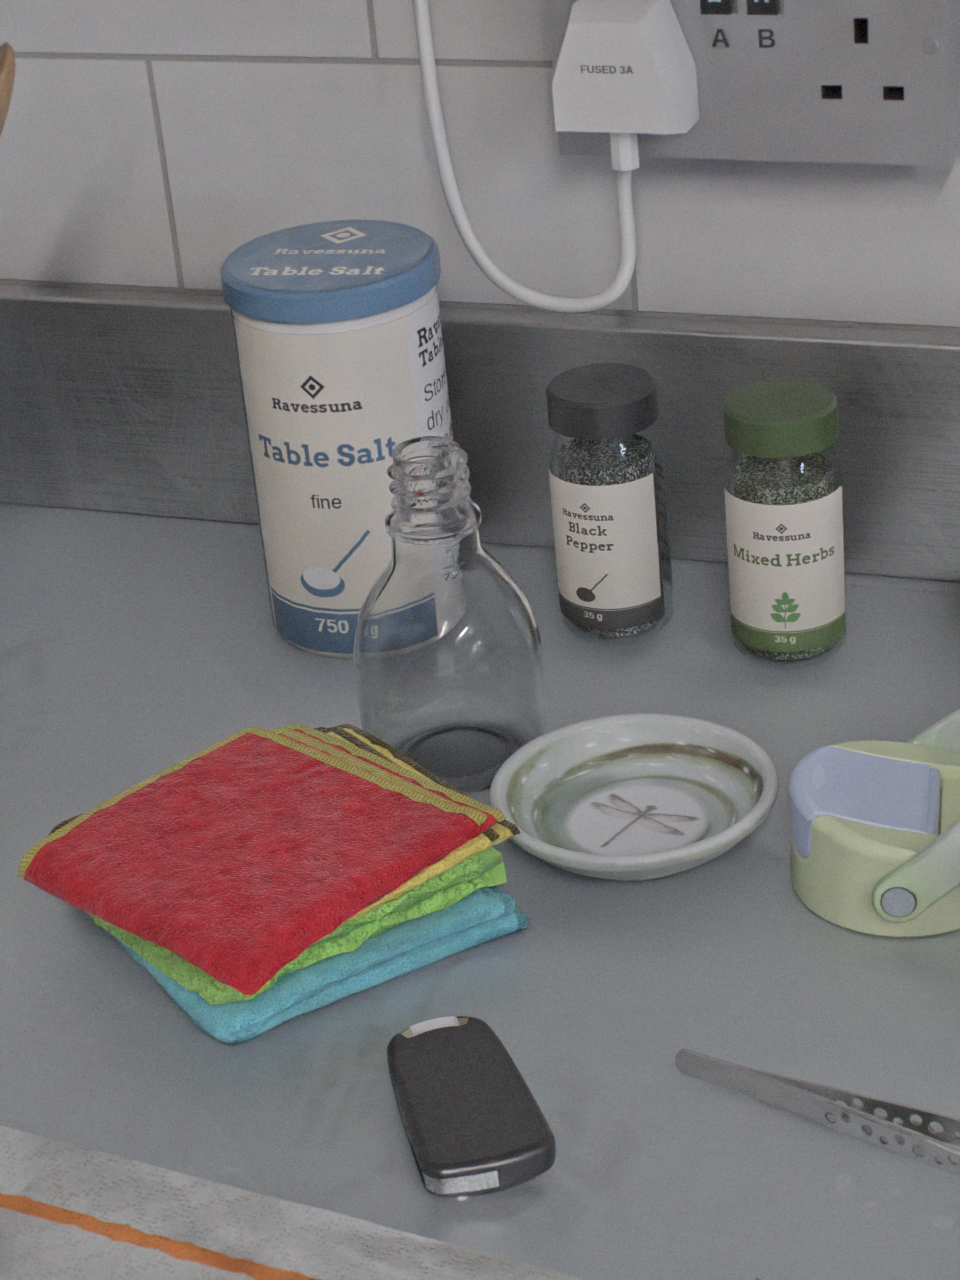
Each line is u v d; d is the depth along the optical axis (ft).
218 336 3.724
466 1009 2.771
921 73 3.133
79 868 2.843
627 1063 2.668
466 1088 2.573
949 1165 2.467
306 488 3.357
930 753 2.944
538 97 3.446
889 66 3.142
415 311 3.296
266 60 3.556
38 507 3.972
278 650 3.506
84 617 3.640
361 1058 2.713
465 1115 2.537
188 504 3.874
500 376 3.598
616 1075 2.652
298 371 3.283
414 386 3.326
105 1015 2.818
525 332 3.554
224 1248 2.463
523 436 3.628
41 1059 2.760
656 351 3.500
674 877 2.954
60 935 2.959
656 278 3.506
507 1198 2.503
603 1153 2.549
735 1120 2.575
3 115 2.909
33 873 2.869
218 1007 2.752
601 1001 2.763
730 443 3.236
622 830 2.994
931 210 3.333
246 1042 2.754
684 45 3.205
